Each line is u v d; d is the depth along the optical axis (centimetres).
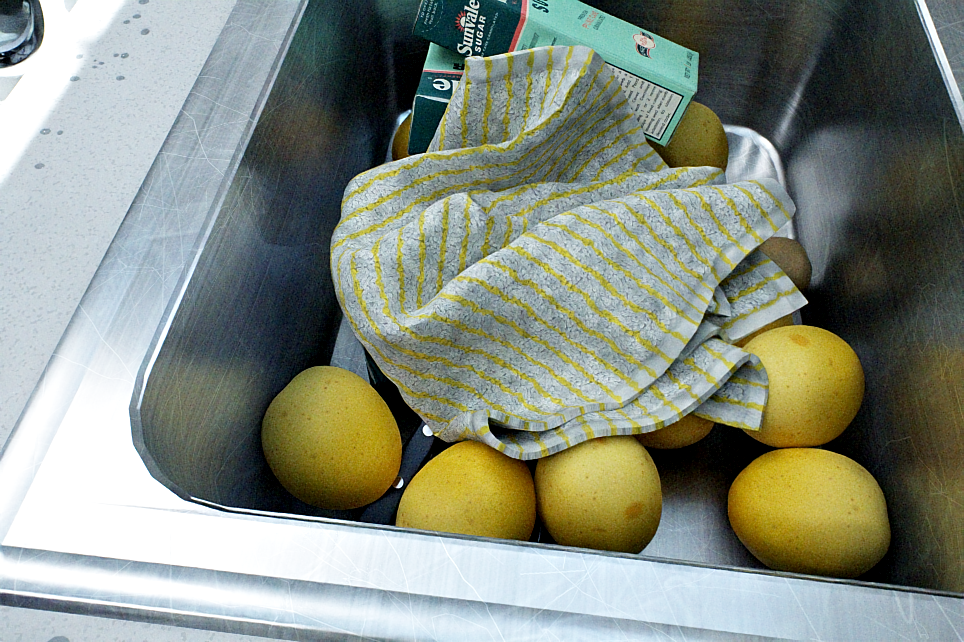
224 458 35.5
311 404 37.5
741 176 59.0
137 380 28.2
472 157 40.7
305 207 44.3
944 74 39.4
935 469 35.5
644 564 24.4
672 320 38.7
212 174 34.4
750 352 38.2
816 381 38.5
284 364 42.5
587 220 40.2
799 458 39.1
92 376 28.2
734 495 40.1
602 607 23.6
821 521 36.5
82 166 35.0
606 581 24.0
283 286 41.6
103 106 37.4
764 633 23.2
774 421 39.4
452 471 38.2
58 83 38.4
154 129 36.5
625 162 46.3
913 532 36.5
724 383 40.1
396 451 39.4
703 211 42.2
